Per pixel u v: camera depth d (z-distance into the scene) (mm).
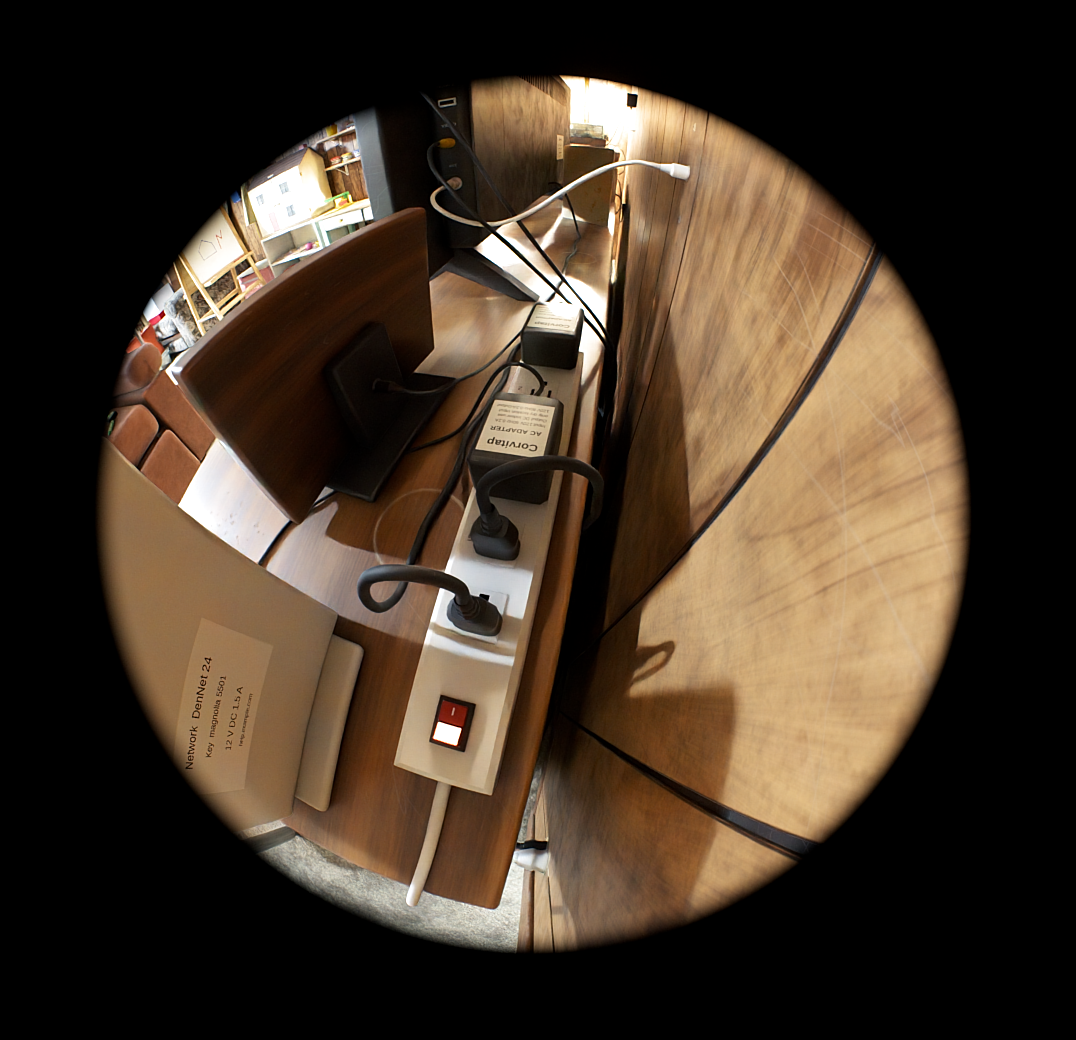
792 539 65
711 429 130
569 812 229
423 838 133
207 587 90
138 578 57
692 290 162
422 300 259
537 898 205
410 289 234
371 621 201
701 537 127
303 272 130
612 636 276
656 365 267
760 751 53
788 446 71
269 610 127
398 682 183
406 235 191
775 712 54
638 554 243
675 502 172
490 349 333
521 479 181
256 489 254
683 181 161
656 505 213
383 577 107
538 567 189
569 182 563
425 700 152
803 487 63
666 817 79
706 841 53
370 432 244
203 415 115
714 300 127
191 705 73
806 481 62
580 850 153
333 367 186
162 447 723
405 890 428
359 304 189
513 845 135
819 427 57
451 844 133
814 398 59
